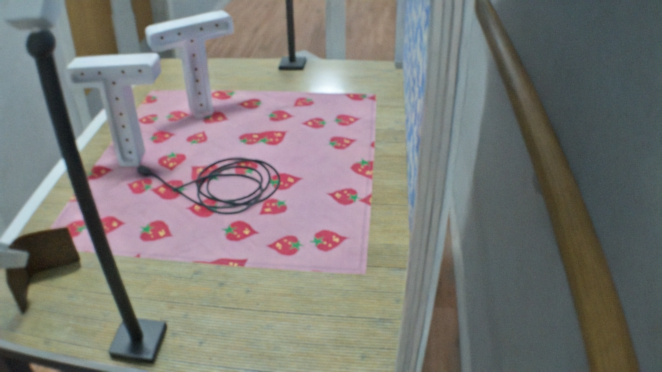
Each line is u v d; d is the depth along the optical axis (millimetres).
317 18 3659
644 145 470
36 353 622
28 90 1735
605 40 570
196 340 639
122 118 907
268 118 1074
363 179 901
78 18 2154
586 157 638
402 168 925
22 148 1728
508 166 1086
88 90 2311
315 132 1026
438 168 392
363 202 851
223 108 1114
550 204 537
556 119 770
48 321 655
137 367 603
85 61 852
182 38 992
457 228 1765
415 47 800
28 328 643
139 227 812
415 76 786
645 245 457
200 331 650
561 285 703
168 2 2897
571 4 688
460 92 354
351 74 1234
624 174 518
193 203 858
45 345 622
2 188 1621
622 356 359
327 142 996
